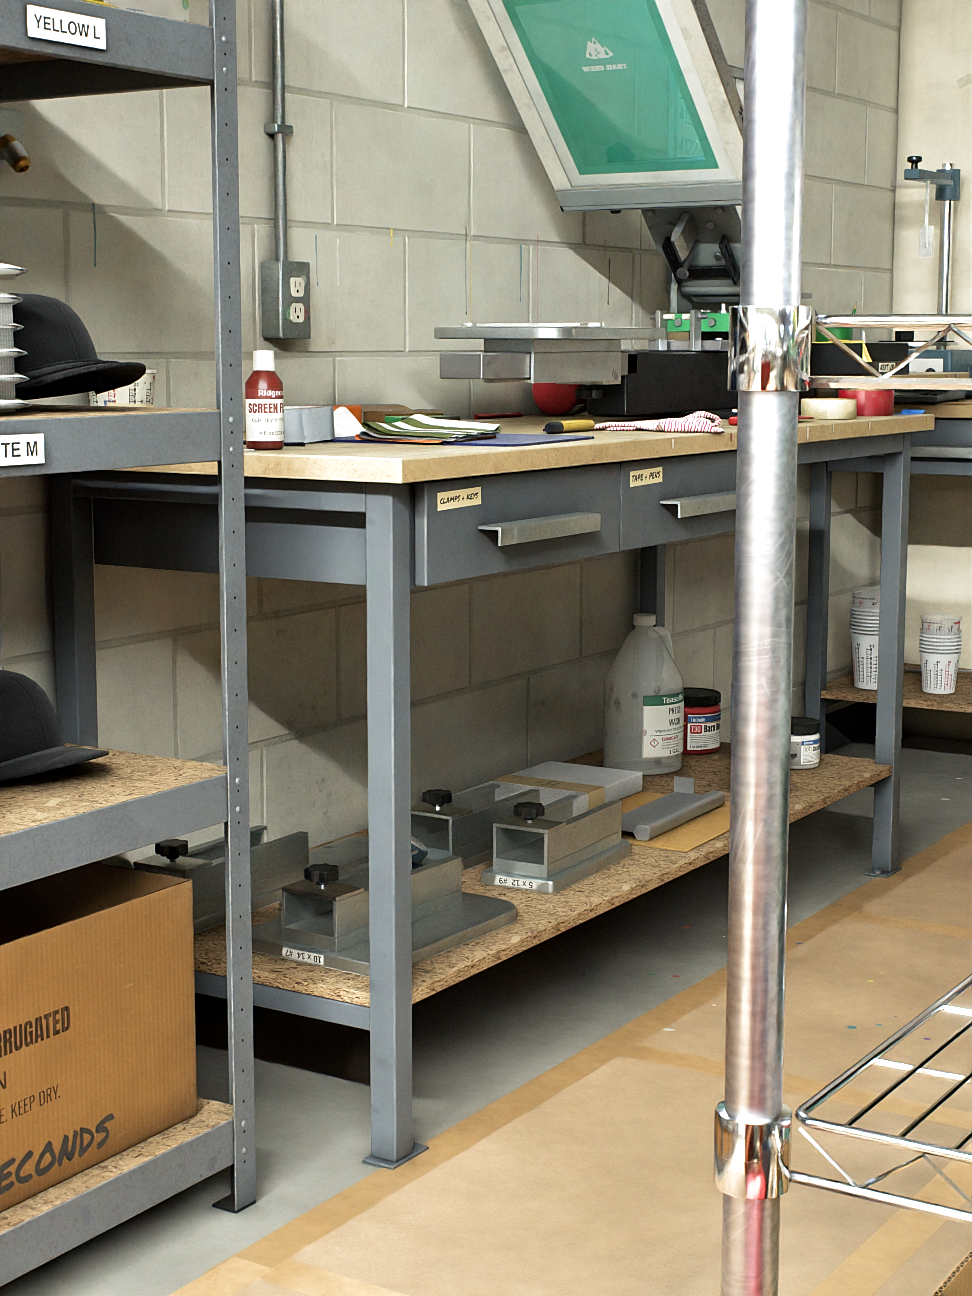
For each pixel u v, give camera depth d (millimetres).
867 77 5082
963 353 4892
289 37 3152
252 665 3198
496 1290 2257
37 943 2188
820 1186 1027
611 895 3047
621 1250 2357
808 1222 2433
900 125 5276
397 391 3472
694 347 3702
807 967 3423
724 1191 1026
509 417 3729
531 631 3914
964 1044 3049
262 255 3139
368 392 3402
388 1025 2572
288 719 3288
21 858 2104
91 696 2812
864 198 5128
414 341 3503
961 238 5227
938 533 5358
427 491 2505
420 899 2845
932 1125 2734
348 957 2675
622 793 3671
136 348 2916
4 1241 2128
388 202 3407
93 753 2315
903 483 3909
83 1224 2230
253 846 3097
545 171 3822
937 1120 2751
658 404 3601
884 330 5312
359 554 2555
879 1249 2359
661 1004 3228
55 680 2831
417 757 3614
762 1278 1031
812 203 4862
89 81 2379
